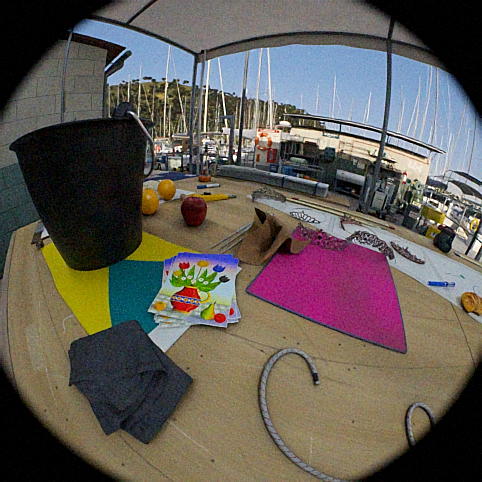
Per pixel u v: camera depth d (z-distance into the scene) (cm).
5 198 83.3
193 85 232.5
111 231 28.0
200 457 8.6
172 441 9.6
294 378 16.6
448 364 12.5
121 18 82.8
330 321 23.8
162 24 115.1
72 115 118.7
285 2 78.3
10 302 15.8
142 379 13.7
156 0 68.4
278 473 7.3
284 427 11.6
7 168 76.6
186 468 7.4
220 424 11.9
